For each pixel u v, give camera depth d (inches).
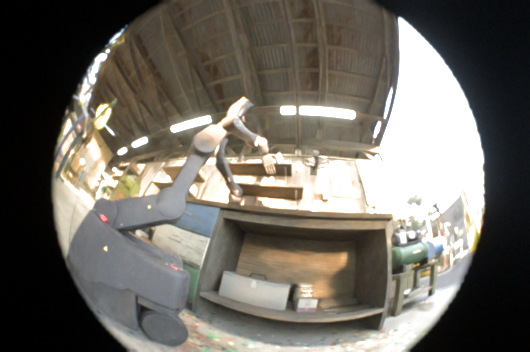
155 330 5.03
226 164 44.79
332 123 118.45
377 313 15.36
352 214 30.75
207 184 80.77
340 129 121.98
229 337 14.46
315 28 40.08
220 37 51.69
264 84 95.79
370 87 71.32
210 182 81.38
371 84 68.24
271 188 62.49
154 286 8.85
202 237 33.68
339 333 16.29
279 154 74.34
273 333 19.68
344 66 63.98
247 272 46.15
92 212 6.99
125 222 12.75
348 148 84.48
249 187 65.09
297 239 51.79
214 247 33.58
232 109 29.40
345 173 70.65
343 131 122.68
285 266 45.94
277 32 49.06
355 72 64.80
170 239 34.00
